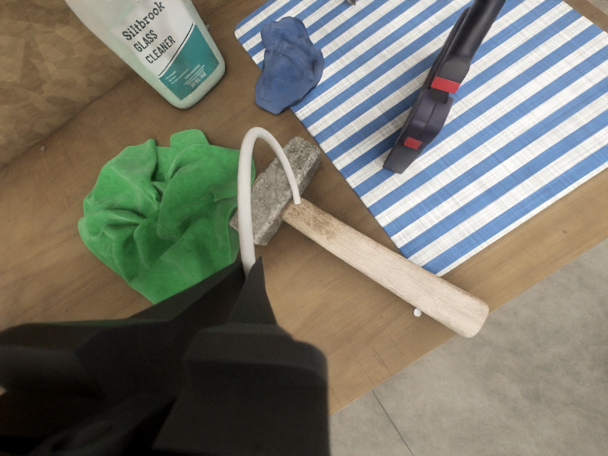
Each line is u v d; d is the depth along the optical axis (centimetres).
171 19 21.9
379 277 20.8
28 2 23.7
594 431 86.3
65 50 28.3
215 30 32.8
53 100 31.8
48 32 26.3
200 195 27.2
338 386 22.7
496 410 92.1
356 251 21.4
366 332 23.1
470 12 15.1
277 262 25.8
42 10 24.7
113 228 26.8
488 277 22.2
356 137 26.5
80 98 33.5
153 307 7.5
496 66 25.3
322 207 26.0
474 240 22.8
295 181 21.8
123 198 29.7
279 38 27.7
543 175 22.8
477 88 25.2
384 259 20.9
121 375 5.4
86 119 33.9
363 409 99.5
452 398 95.1
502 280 22.0
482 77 25.3
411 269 20.4
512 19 25.9
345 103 27.4
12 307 30.5
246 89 30.3
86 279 29.4
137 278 25.8
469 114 24.9
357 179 25.7
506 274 22.0
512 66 25.0
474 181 23.7
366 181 25.5
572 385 89.6
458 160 24.3
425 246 23.4
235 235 24.8
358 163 26.0
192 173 26.2
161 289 26.1
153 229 26.7
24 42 25.9
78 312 28.8
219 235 26.1
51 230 31.5
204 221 27.2
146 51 22.4
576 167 22.4
